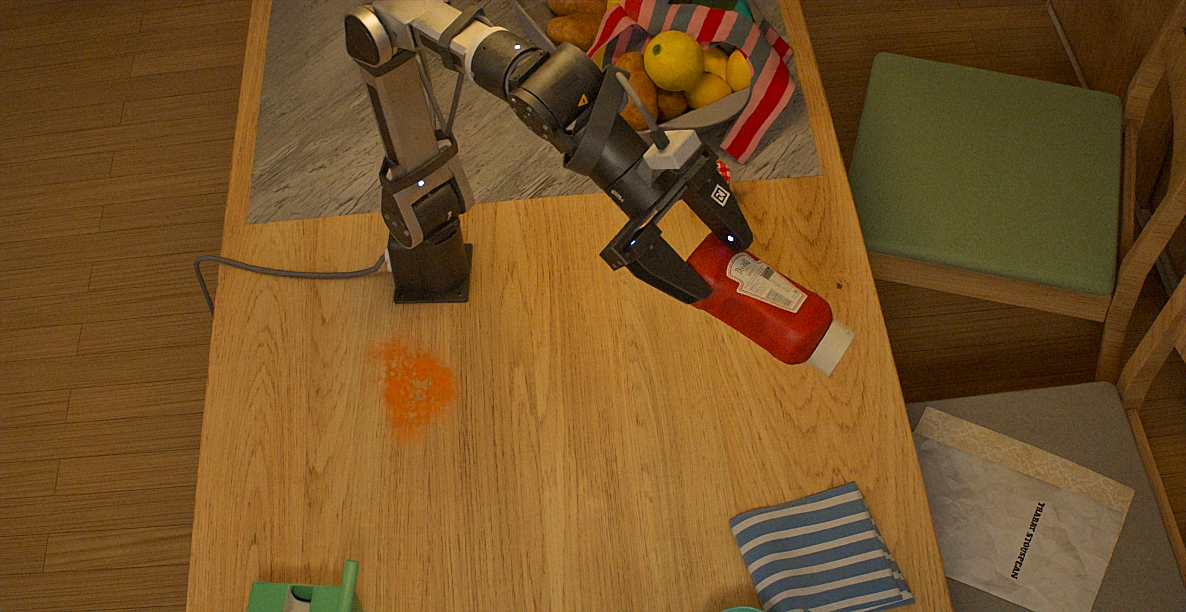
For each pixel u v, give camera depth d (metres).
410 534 1.553
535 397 1.657
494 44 1.306
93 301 2.691
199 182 2.871
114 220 2.818
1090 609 1.739
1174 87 2.115
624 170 1.276
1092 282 2.071
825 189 1.836
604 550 1.531
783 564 1.496
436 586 1.513
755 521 1.527
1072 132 2.250
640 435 1.619
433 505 1.574
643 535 1.541
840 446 1.598
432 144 1.610
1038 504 1.833
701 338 1.698
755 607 1.482
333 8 2.099
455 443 1.623
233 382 1.687
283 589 1.449
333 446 1.627
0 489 2.437
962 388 2.486
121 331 2.643
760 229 1.798
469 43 1.335
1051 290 2.117
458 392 1.665
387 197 1.630
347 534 1.556
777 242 1.784
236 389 1.681
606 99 1.269
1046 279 2.088
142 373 2.581
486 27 1.350
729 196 1.334
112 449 2.481
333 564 1.533
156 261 2.746
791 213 1.813
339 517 1.569
